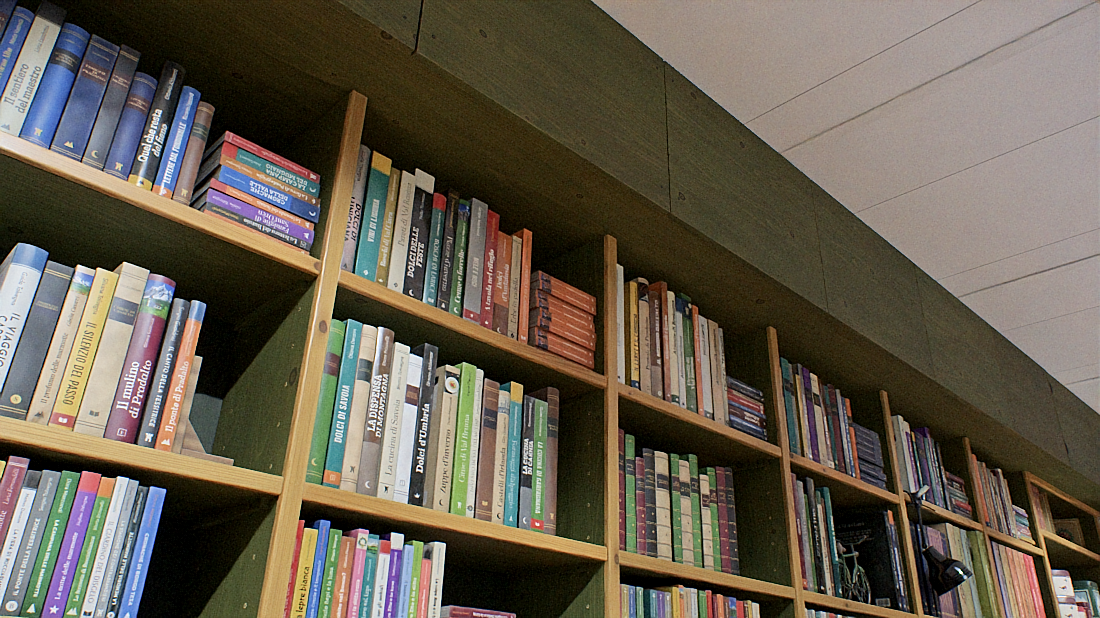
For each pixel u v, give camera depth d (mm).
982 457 3368
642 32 1899
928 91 2038
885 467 2617
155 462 1038
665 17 1857
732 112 2142
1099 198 2443
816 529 2178
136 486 1030
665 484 1784
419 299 1453
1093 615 3713
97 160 1119
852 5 1811
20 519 931
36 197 1122
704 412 1976
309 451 1189
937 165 2320
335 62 1405
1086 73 1979
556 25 1680
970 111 2113
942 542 2724
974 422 2982
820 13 1834
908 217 2563
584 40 1739
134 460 1021
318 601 1151
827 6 1815
